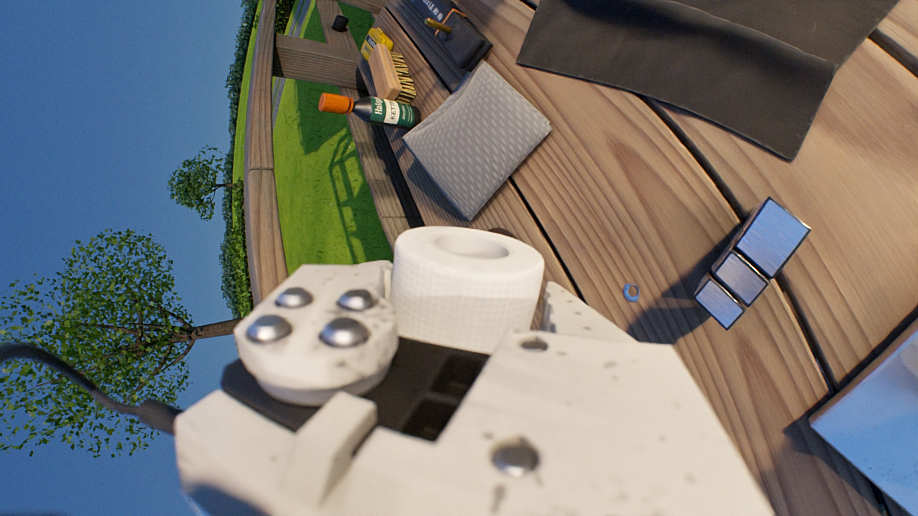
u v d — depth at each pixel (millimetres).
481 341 76
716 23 123
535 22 229
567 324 65
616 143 198
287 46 442
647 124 179
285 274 230
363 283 51
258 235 230
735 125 135
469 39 257
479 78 272
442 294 72
